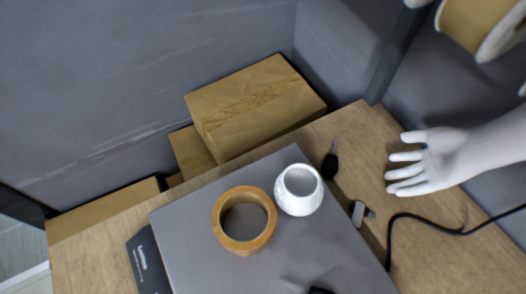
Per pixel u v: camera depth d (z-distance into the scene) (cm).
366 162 64.3
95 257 54.2
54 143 86.6
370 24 66.6
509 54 44.7
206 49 86.8
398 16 59.1
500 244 56.2
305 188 51.0
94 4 64.0
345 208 59.1
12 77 67.5
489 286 52.7
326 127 68.8
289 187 51.0
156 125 101.1
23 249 141.2
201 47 85.4
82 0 62.5
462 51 50.6
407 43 56.6
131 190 113.4
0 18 58.3
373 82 67.0
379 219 58.1
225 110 85.8
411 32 54.2
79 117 83.8
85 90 78.3
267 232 44.7
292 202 45.9
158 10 71.4
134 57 77.7
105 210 109.5
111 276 52.7
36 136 82.0
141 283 49.6
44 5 60.0
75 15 63.9
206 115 84.8
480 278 53.3
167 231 49.4
